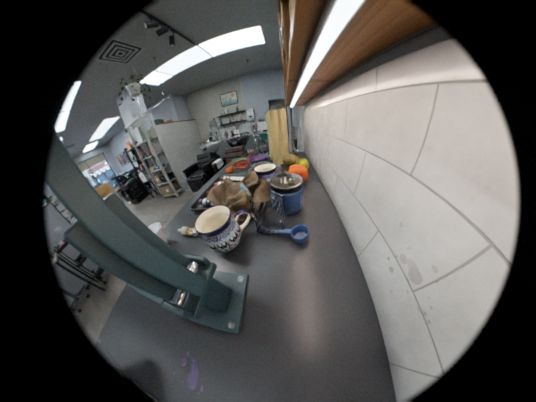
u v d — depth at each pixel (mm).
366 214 190
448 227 52
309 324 135
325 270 207
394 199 123
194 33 670
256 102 3278
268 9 559
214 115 3463
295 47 93
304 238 244
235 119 3615
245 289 184
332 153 333
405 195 104
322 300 163
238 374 74
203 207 407
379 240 152
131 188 2182
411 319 64
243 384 63
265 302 169
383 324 101
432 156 64
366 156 175
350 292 165
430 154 66
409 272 88
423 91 50
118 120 1792
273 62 2142
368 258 176
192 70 1621
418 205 86
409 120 79
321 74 182
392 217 127
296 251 250
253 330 131
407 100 72
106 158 2824
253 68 2348
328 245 252
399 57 53
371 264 165
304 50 100
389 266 123
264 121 3468
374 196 166
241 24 764
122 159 3388
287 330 130
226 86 2865
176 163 2883
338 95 222
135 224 64
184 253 251
